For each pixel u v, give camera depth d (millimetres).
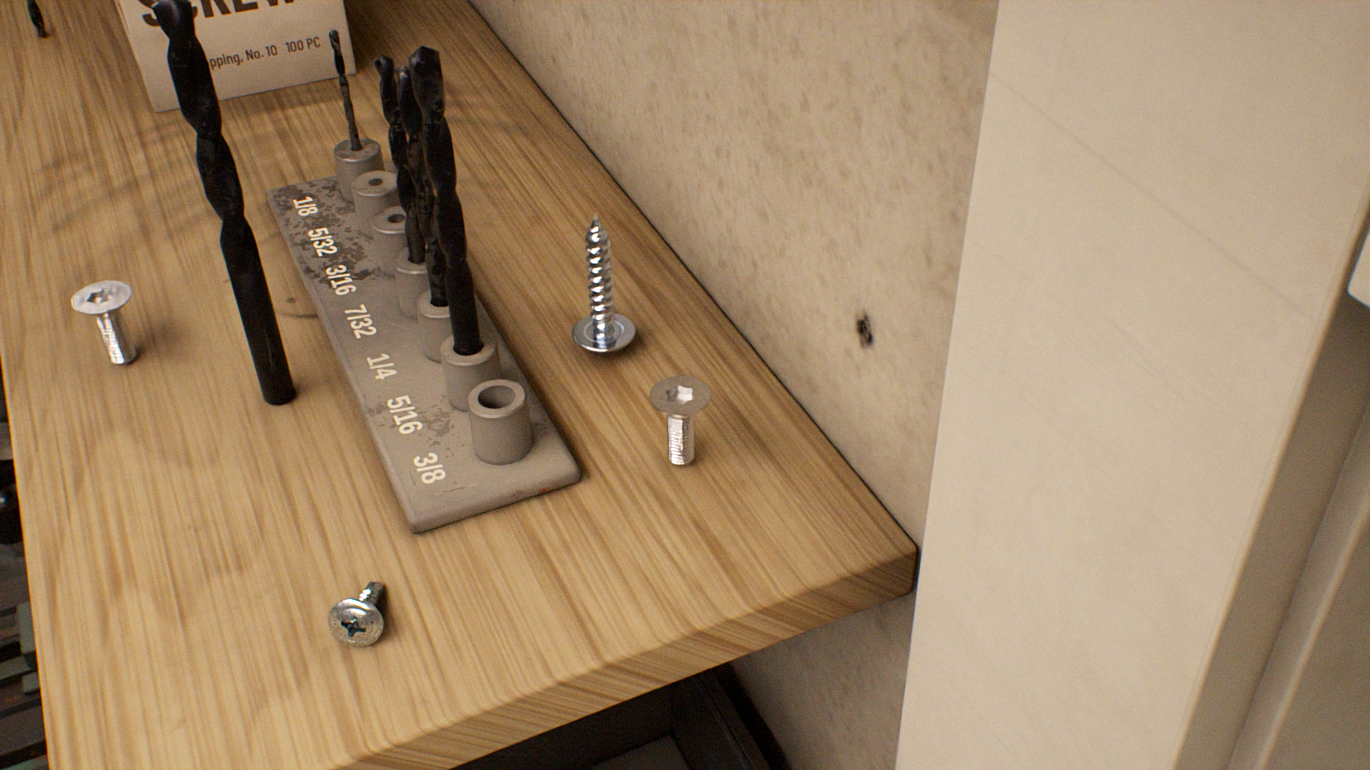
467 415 408
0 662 1431
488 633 350
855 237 357
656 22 444
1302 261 198
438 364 427
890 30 314
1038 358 265
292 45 576
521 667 342
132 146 548
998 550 300
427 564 369
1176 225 219
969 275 279
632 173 508
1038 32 237
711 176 437
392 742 326
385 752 326
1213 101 205
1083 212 240
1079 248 243
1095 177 234
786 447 403
